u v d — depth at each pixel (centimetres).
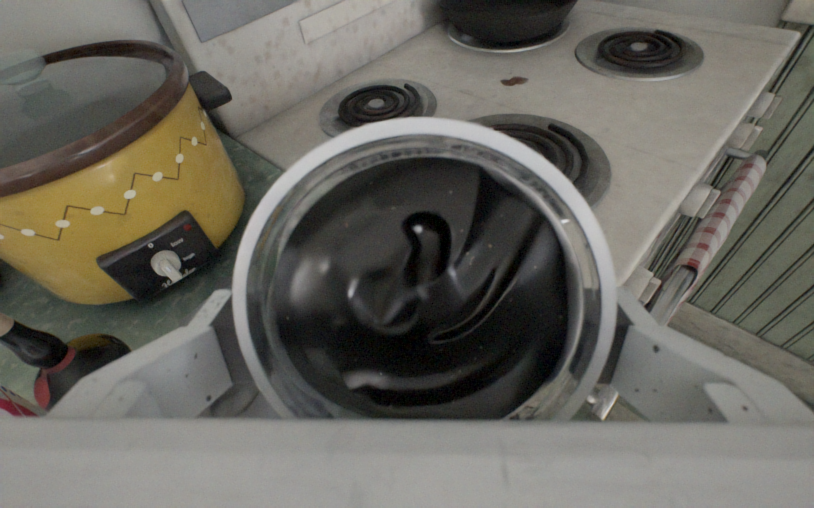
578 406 7.9
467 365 7.9
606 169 48.2
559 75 64.6
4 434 5.5
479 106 61.4
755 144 83.1
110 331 41.0
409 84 67.7
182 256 39.6
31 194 30.0
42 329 42.2
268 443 5.2
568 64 66.6
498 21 67.7
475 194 7.4
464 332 7.7
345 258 7.6
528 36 71.0
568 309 8.1
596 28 74.0
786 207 86.1
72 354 27.7
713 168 70.0
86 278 37.1
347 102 65.8
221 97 42.6
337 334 7.9
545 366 8.2
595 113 56.7
